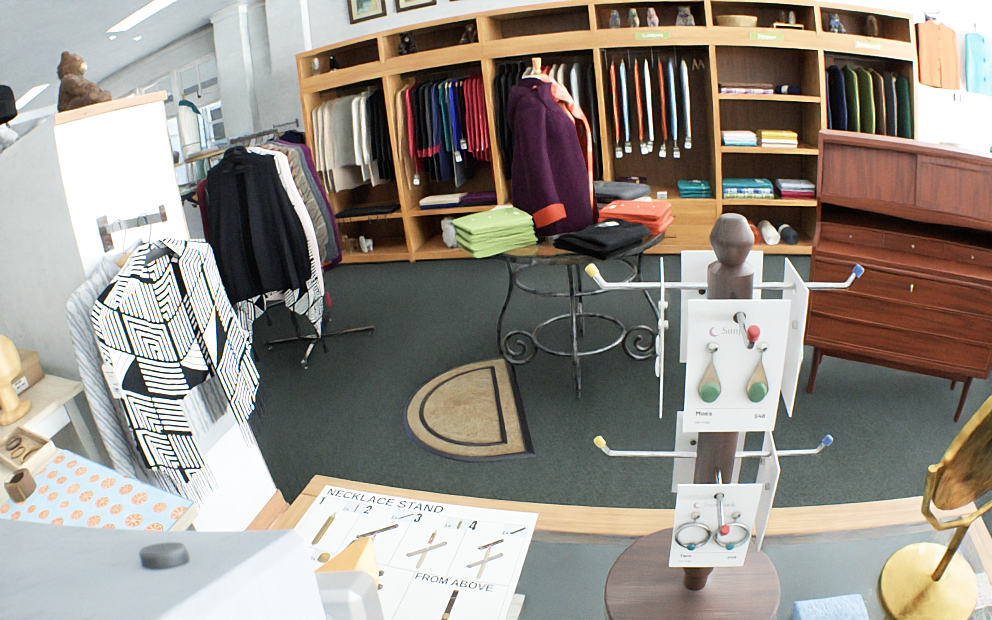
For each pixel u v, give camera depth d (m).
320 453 2.314
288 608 0.050
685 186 4.080
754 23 3.452
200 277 1.252
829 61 3.765
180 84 5.779
